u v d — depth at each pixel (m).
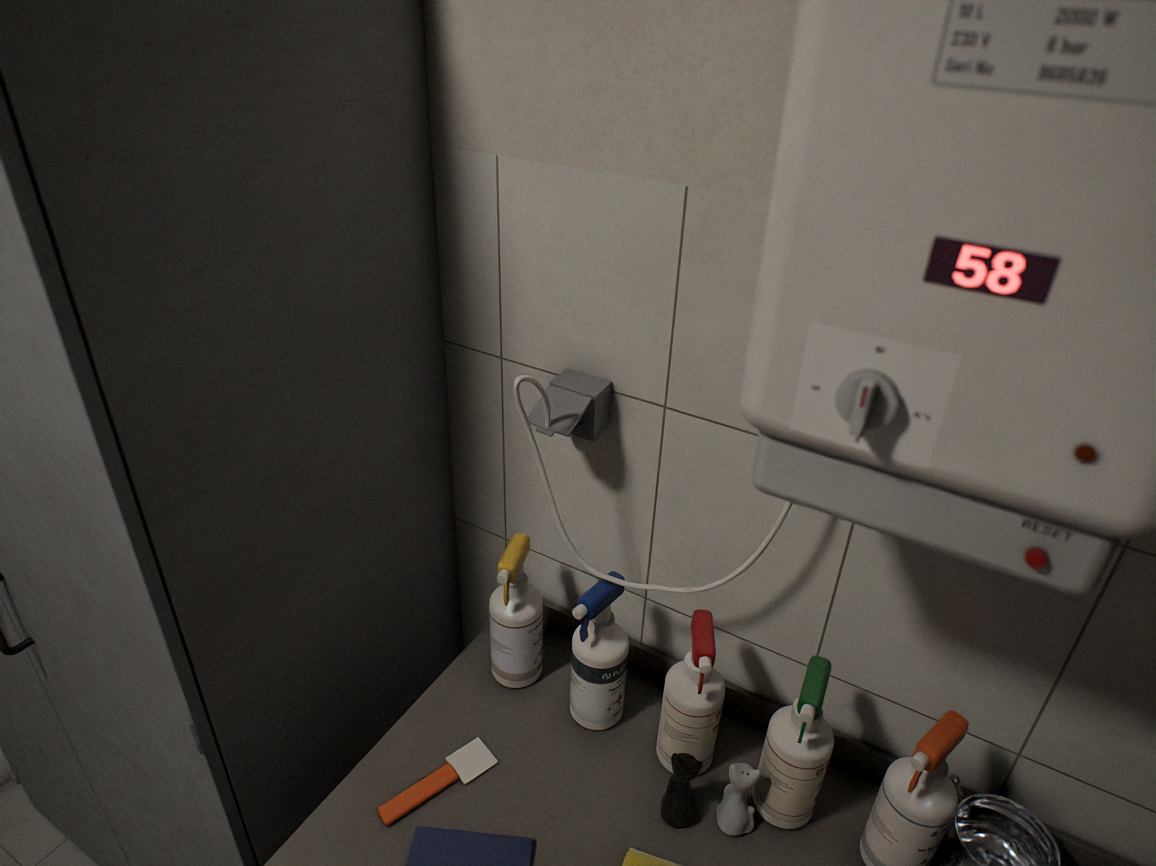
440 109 0.962
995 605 0.861
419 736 1.097
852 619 0.970
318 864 0.940
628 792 1.029
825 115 0.485
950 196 0.468
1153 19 0.385
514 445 1.152
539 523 1.198
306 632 1.045
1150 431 0.466
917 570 0.893
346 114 0.856
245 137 0.755
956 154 0.457
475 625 1.409
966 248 0.475
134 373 0.723
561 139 0.893
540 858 0.951
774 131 0.766
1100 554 0.529
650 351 0.955
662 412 0.986
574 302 0.983
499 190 0.969
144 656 0.901
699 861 0.951
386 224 0.960
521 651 1.128
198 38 0.685
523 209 0.962
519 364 1.077
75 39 0.600
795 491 0.633
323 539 1.022
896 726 1.007
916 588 0.904
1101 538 0.524
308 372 0.916
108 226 0.664
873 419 0.541
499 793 1.024
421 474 1.177
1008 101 0.432
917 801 0.858
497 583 1.320
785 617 1.025
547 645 1.246
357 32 0.837
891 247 0.499
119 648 0.937
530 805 1.011
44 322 0.660
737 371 0.904
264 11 0.734
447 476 1.241
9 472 0.871
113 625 0.911
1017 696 0.896
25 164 0.597
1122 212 0.427
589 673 1.049
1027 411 0.498
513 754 1.075
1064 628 0.830
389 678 1.259
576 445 1.087
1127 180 0.419
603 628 1.031
